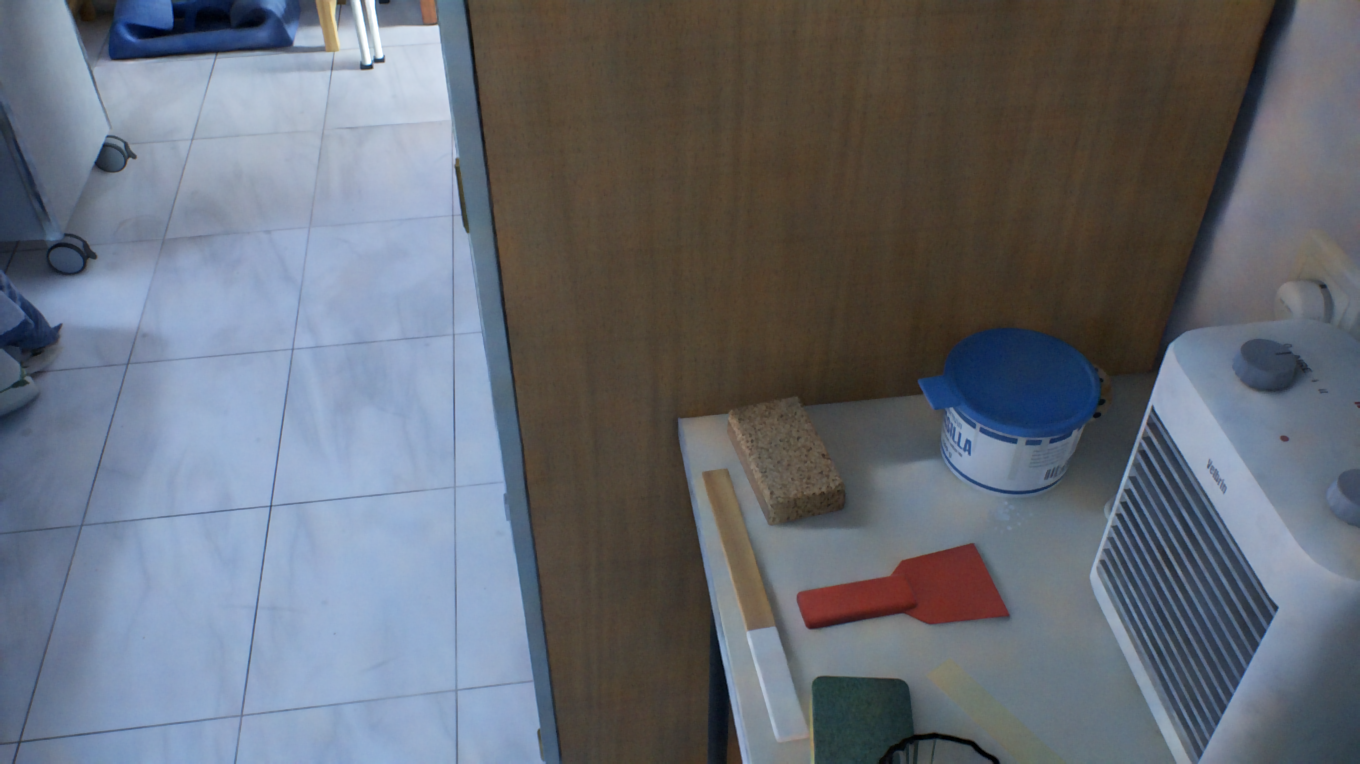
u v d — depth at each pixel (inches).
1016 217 39.39
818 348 41.98
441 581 75.67
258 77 122.38
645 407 42.71
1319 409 28.55
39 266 99.56
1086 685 33.97
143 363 90.74
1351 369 29.57
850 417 41.84
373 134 114.31
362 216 104.53
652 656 52.43
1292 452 27.53
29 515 79.80
